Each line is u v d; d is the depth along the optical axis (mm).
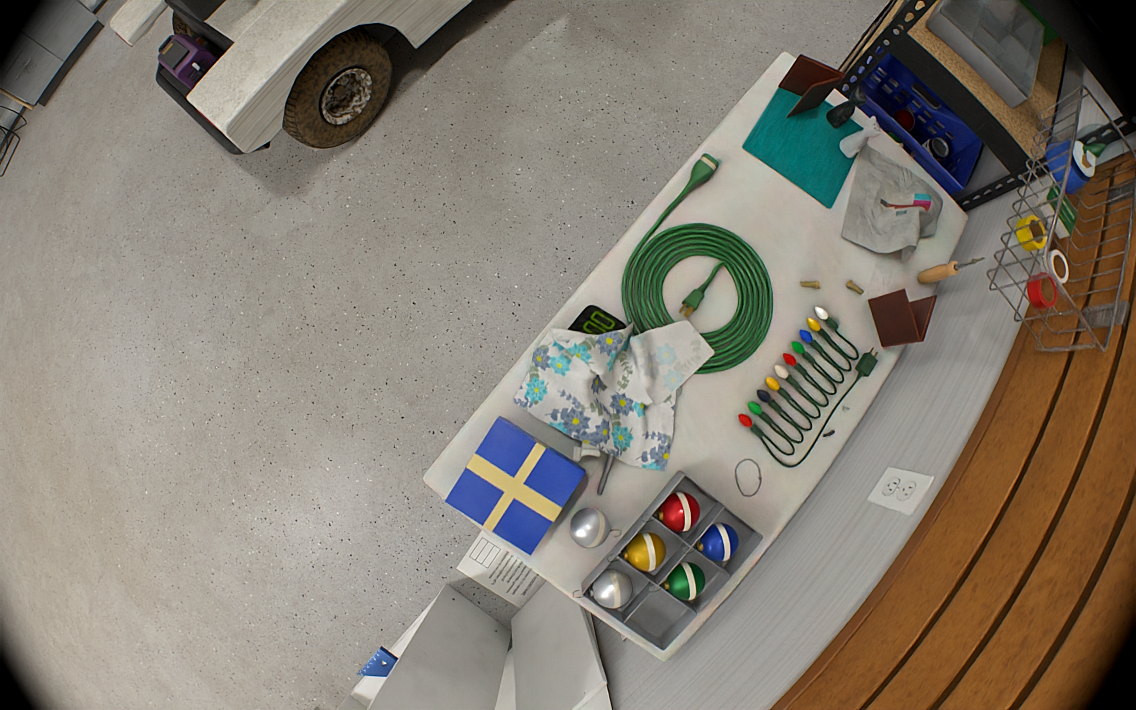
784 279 806
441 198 1582
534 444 707
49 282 1589
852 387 783
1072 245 468
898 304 714
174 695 1448
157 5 1070
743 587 792
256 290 1567
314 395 1539
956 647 328
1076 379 371
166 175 1611
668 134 1593
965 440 533
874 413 802
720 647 708
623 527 779
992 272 677
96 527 1505
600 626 1188
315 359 1547
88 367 1556
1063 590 256
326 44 1168
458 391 1536
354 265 1569
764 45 1622
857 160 822
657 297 805
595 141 1592
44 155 1647
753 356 797
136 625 1473
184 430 1533
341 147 1602
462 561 1496
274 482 1519
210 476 1521
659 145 1590
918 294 802
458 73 1618
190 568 1495
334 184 1591
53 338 1568
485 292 1558
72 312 1575
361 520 1508
